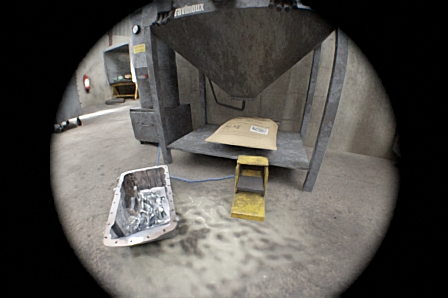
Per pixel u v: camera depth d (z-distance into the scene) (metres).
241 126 0.919
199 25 0.618
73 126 2.120
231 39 0.643
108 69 4.639
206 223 0.613
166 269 0.447
